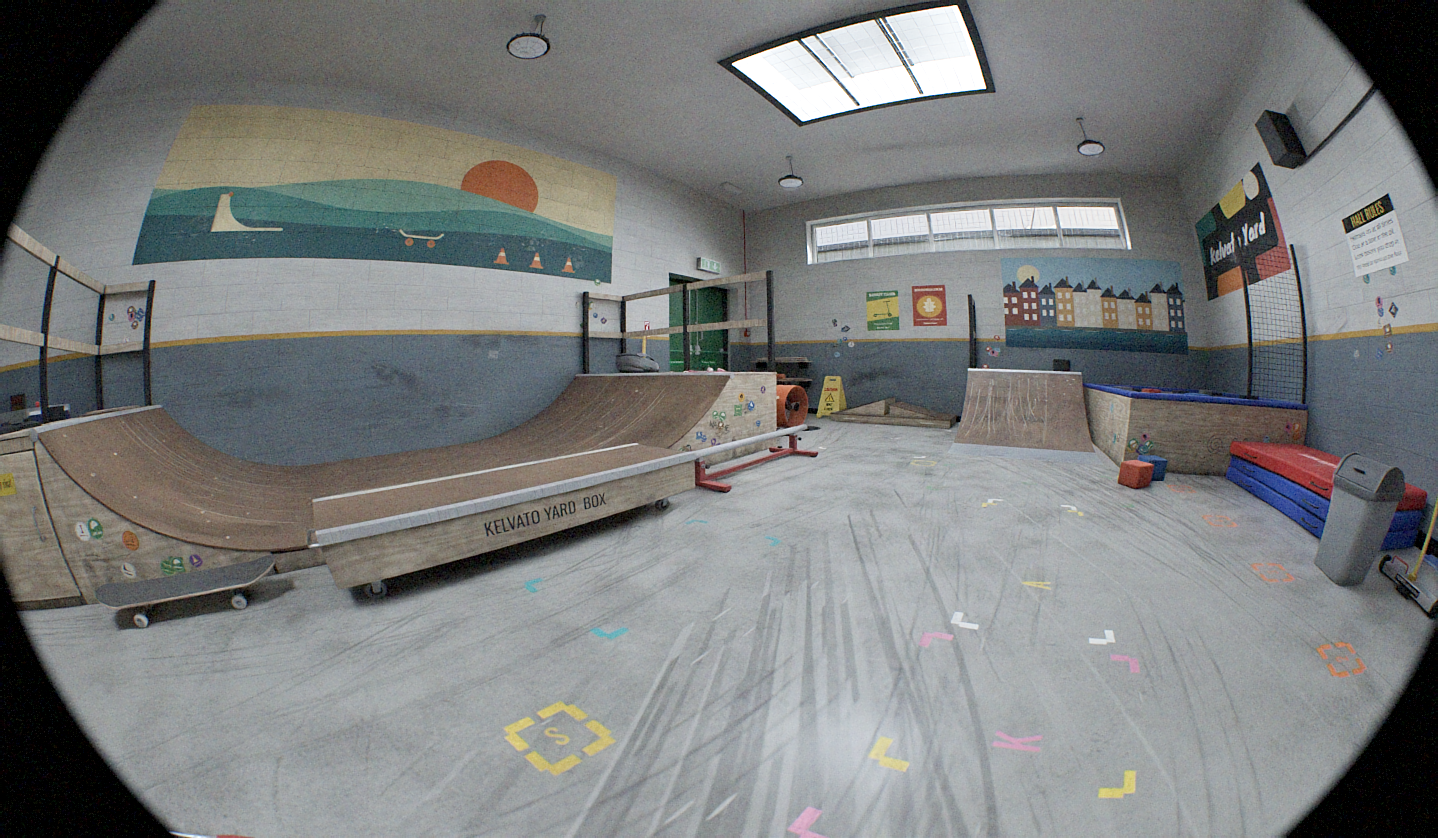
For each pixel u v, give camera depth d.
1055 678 0.567
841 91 2.905
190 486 0.824
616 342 4.291
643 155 3.938
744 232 5.921
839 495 2.059
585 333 3.888
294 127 1.339
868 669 0.739
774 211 5.726
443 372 2.878
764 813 0.364
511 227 3.159
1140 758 0.250
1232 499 1.191
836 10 1.569
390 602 0.871
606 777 0.432
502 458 2.524
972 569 1.154
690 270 5.093
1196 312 2.729
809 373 5.775
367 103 1.733
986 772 0.373
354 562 0.790
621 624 0.944
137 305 0.755
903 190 4.593
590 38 1.832
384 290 2.390
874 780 0.415
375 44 1.174
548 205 3.407
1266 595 0.460
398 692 0.529
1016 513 1.600
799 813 0.359
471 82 2.061
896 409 4.538
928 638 0.825
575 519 1.410
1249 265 1.606
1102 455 2.526
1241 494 1.211
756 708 0.638
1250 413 1.404
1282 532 0.701
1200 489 1.447
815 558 1.347
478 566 1.195
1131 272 3.156
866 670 0.736
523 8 1.343
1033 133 2.705
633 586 1.156
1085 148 2.262
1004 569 1.118
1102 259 3.342
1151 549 1.003
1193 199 2.246
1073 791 0.254
